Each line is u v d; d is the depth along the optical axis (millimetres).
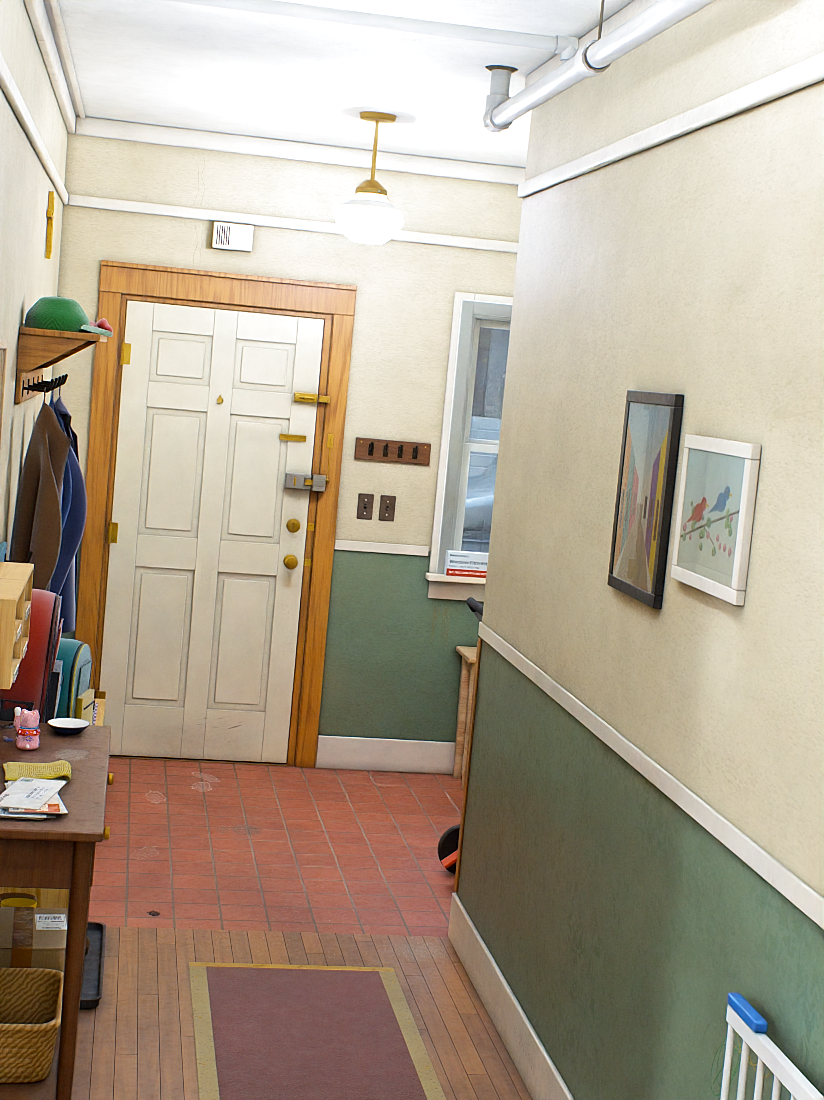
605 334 4152
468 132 6440
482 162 7294
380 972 5041
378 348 7355
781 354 3007
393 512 7445
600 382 4164
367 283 7314
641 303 3872
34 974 3962
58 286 7102
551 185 4777
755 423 3107
